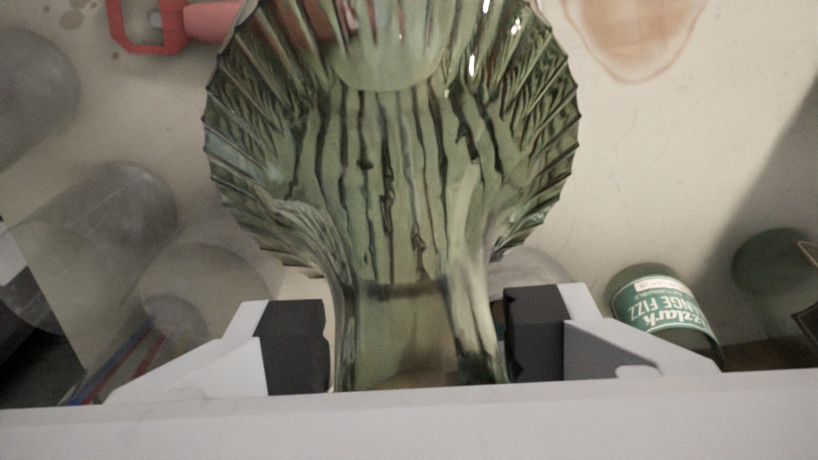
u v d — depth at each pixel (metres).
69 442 0.078
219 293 0.549
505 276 0.470
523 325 0.117
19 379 0.904
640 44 0.443
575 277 0.523
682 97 0.457
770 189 0.482
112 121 0.490
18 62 0.475
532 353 0.118
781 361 0.510
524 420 0.076
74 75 0.477
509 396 0.081
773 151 0.470
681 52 0.444
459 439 0.074
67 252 0.541
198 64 0.468
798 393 0.077
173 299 0.555
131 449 0.076
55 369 0.906
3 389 0.891
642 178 0.484
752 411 0.075
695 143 0.471
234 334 0.119
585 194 0.492
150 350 0.502
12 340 0.859
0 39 0.469
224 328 0.564
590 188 0.490
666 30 0.439
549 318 0.117
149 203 0.517
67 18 0.460
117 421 0.081
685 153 0.474
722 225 0.496
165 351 0.579
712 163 0.476
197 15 0.439
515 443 0.072
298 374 0.120
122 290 0.554
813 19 0.430
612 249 0.510
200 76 0.471
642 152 0.476
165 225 0.525
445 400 0.081
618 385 0.082
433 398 0.081
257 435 0.077
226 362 0.112
